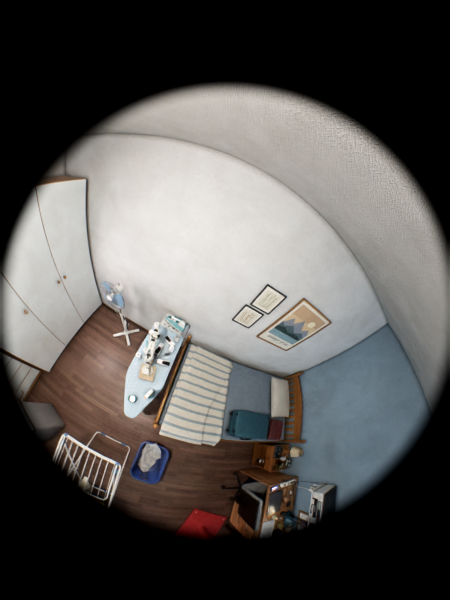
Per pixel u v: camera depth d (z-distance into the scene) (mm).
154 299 1468
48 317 693
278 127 121
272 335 1522
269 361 1993
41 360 605
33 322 490
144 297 1478
